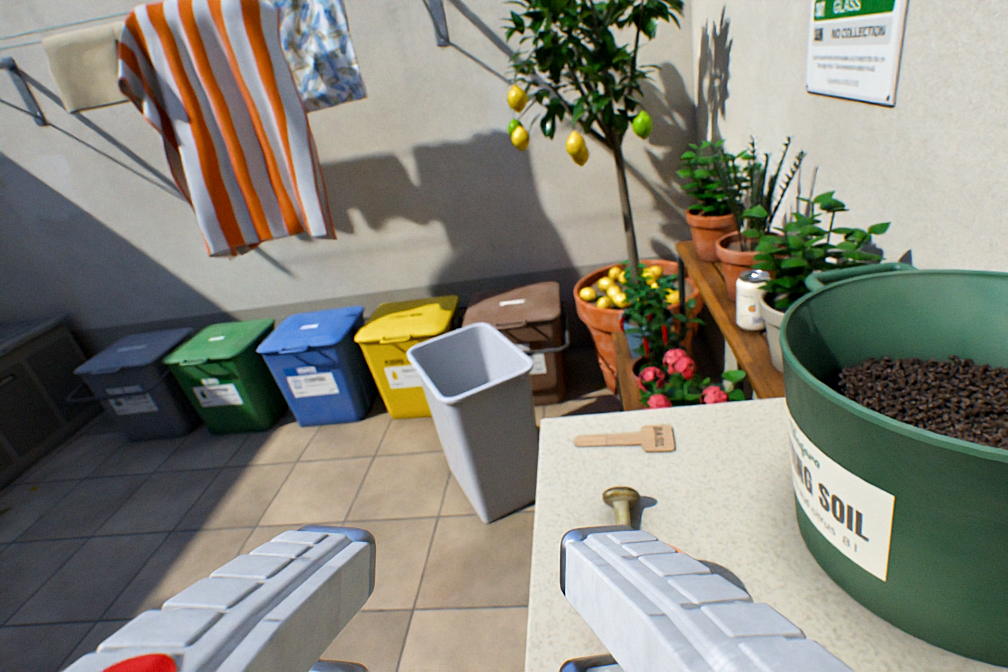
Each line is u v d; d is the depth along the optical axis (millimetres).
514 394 1570
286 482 2070
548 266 2425
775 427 633
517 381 1558
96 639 1579
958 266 700
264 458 2236
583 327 2541
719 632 81
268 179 1917
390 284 2537
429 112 2184
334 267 2526
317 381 2264
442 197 2333
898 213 818
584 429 692
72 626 1638
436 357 1836
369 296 2575
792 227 897
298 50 1869
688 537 518
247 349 2292
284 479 2089
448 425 1593
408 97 2166
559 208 2306
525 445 1658
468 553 1619
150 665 69
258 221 1954
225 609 85
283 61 1749
